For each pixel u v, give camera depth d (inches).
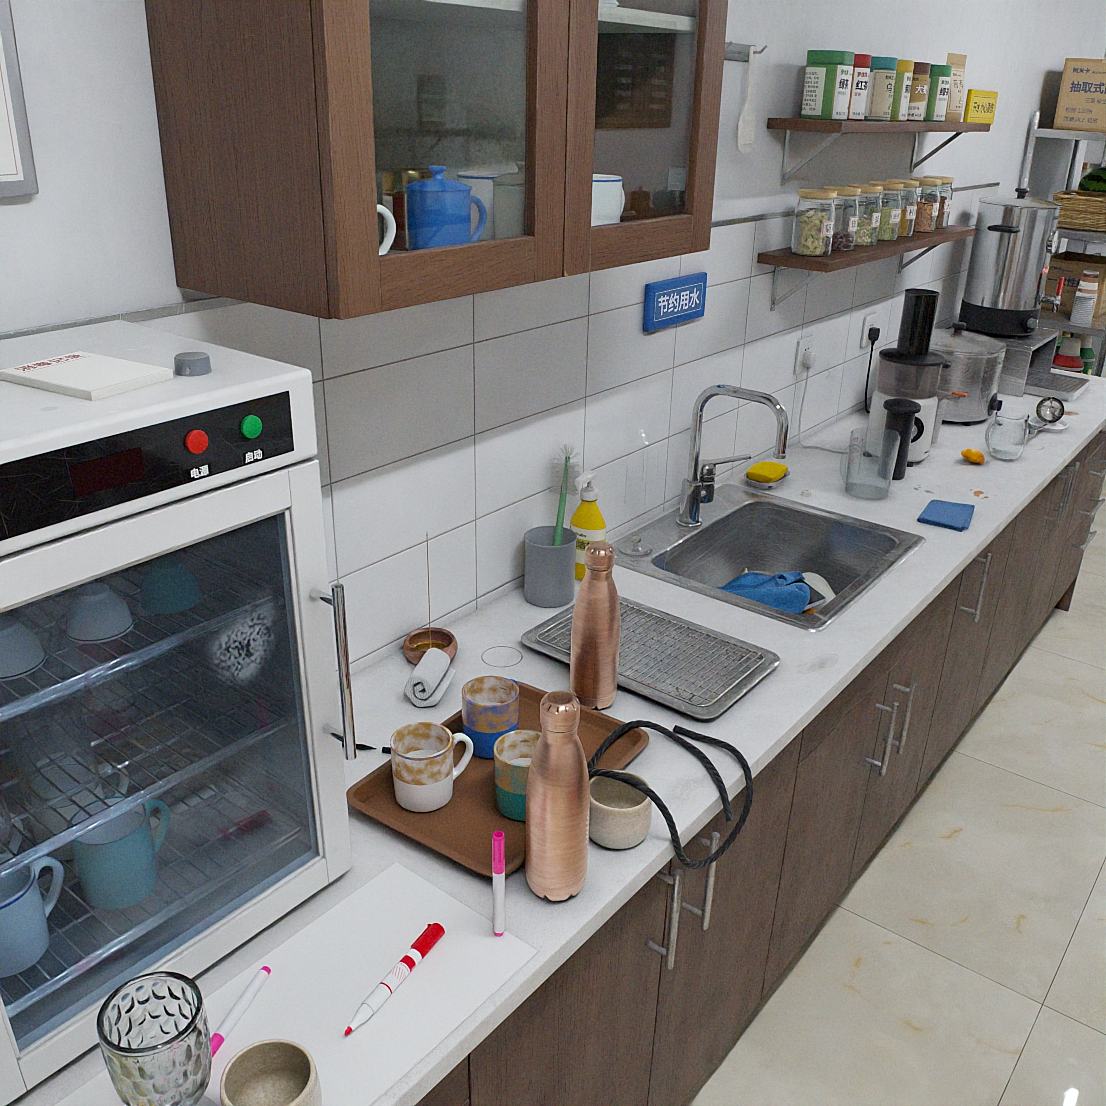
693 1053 66.33
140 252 44.22
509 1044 45.06
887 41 97.74
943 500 91.73
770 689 61.86
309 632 39.79
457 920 43.90
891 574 77.18
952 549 81.77
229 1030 37.89
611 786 50.18
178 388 33.67
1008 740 117.73
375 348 56.35
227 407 33.86
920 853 99.67
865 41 93.98
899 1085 75.65
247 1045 37.69
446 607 67.66
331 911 44.14
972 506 89.03
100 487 30.95
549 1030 47.92
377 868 46.82
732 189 82.33
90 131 40.96
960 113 106.19
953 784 109.92
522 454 69.58
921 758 95.70
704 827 56.28
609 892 45.83
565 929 43.71
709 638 65.69
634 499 83.01
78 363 35.13
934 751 99.56
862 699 74.08
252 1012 39.08
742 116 77.64
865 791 82.33
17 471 28.77
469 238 48.49
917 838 101.71
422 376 59.88
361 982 40.64
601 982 51.14
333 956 41.82
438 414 61.87
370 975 40.98
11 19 36.84
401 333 57.58
